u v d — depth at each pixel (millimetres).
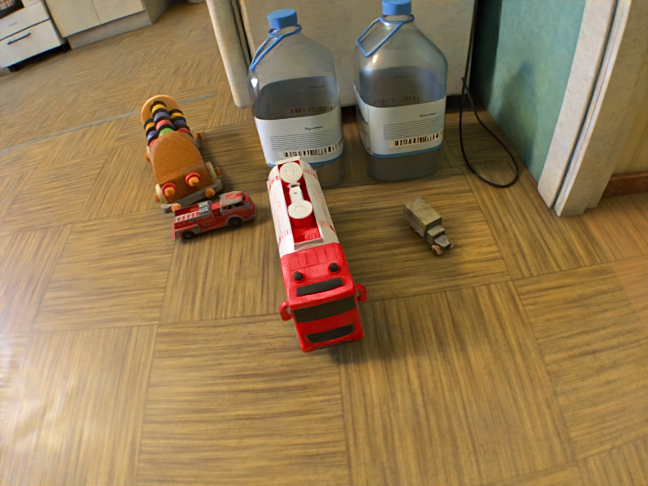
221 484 456
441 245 648
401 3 578
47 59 1966
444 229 658
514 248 653
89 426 519
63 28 1821
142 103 1221
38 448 494
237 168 894
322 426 499
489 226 692
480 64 928
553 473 408
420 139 720
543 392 482
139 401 544
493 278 619
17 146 1201
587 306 556
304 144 717
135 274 717
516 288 600
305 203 559
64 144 1130
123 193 894
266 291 658
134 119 1150
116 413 532
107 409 537
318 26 759
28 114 1396
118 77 1445
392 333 580
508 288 602
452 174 796
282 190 603
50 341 631
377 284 641
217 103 1128
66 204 904
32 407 542
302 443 486
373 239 705
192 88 1231
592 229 655
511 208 715
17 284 738
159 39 1705
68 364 596
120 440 503
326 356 568
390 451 465
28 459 481
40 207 916
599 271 594
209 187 804
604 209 683
